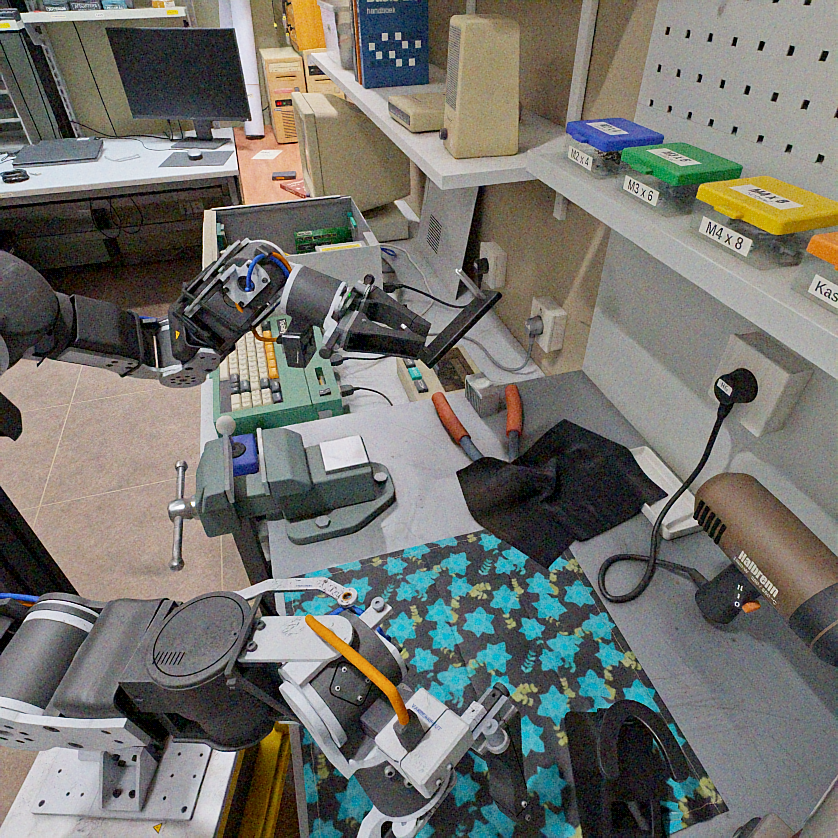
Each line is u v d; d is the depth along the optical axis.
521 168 0.780
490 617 0.636
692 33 0.628
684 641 0.612
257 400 1.053
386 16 1.173
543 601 0.651
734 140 0.602
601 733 0.450
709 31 0.606
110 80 2.860
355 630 0.327
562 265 1.052
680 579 0.672
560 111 0.957
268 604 0.345
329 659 0.306
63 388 2.449
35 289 0.569
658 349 0.792
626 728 0.470
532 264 1.170
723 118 0.610
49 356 0.607
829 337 0.379
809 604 0.459
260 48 2.954
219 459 0.690
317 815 0.492
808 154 0.526
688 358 0.737
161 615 0.353
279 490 0.674
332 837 0.480
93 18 2.389
